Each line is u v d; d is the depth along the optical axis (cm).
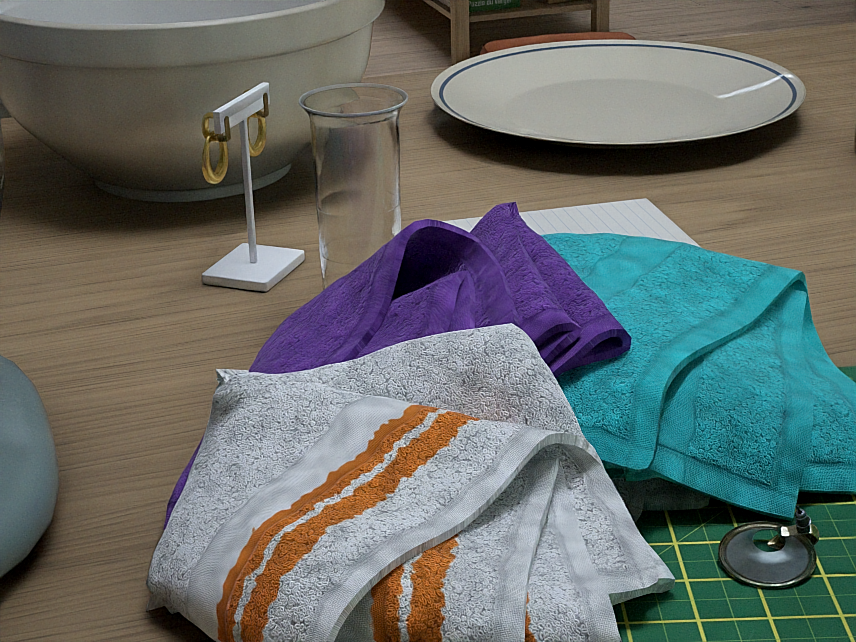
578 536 56.5
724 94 114.3
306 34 91.4
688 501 62.8
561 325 62.7
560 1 475.6
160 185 97.2
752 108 110.0
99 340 80.5
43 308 84.4
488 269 67.3
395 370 62.0
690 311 67.3
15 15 104.2
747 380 64.5
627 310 66.5
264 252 89.2
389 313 67.7
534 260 68.6
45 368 77.7
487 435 57.5
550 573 54.2
